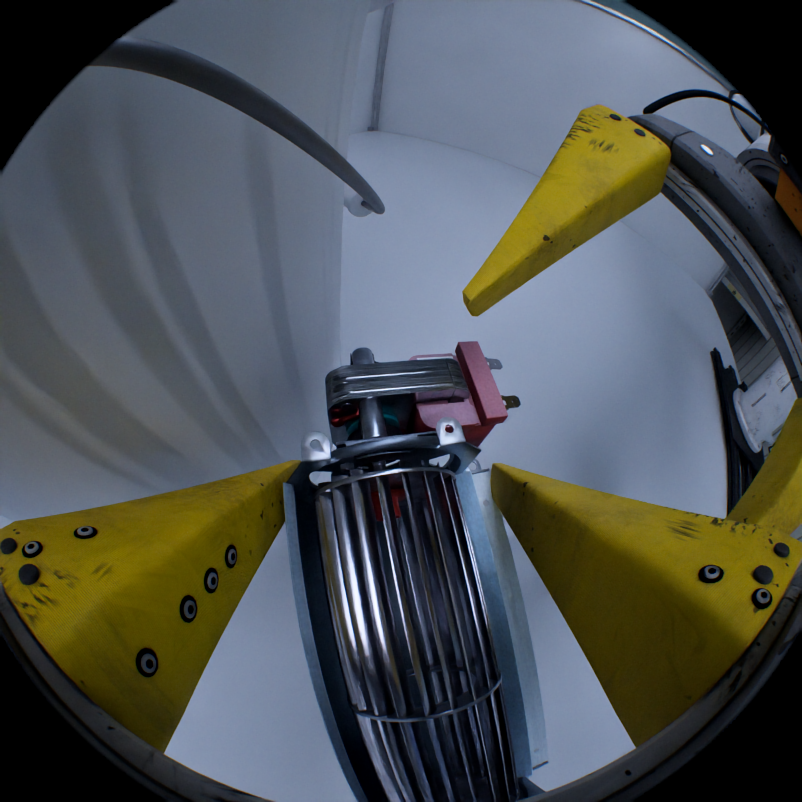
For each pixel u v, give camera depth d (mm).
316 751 103
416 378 95
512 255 72
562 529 55
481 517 94
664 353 343
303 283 88
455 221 424
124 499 60
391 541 65
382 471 73
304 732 113
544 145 606
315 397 145
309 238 79
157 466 65
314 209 74
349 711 64
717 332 449
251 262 60
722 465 256
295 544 74
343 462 83
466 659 52
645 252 556
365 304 305
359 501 71
